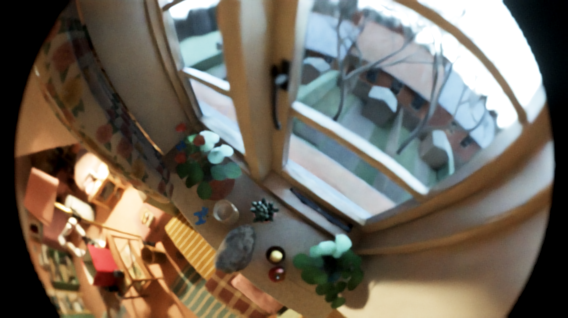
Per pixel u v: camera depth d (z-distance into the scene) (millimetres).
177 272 1098
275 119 306
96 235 971
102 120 189
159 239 1118
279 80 240
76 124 117
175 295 946
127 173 318
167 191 525
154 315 722
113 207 1280
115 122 263
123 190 1440
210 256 867
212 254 877
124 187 1420
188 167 408
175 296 945
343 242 357
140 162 365
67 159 1099
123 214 1275
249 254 427
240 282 709
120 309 539
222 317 920
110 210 1244
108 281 430
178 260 1169
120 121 286
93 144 184
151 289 904
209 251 886
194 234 926
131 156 321
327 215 531
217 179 482
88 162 910
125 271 607
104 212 1198
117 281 519
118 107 296
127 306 629
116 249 689
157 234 1072
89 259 386
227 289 741
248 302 708
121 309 548
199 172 395
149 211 1045
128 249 941
